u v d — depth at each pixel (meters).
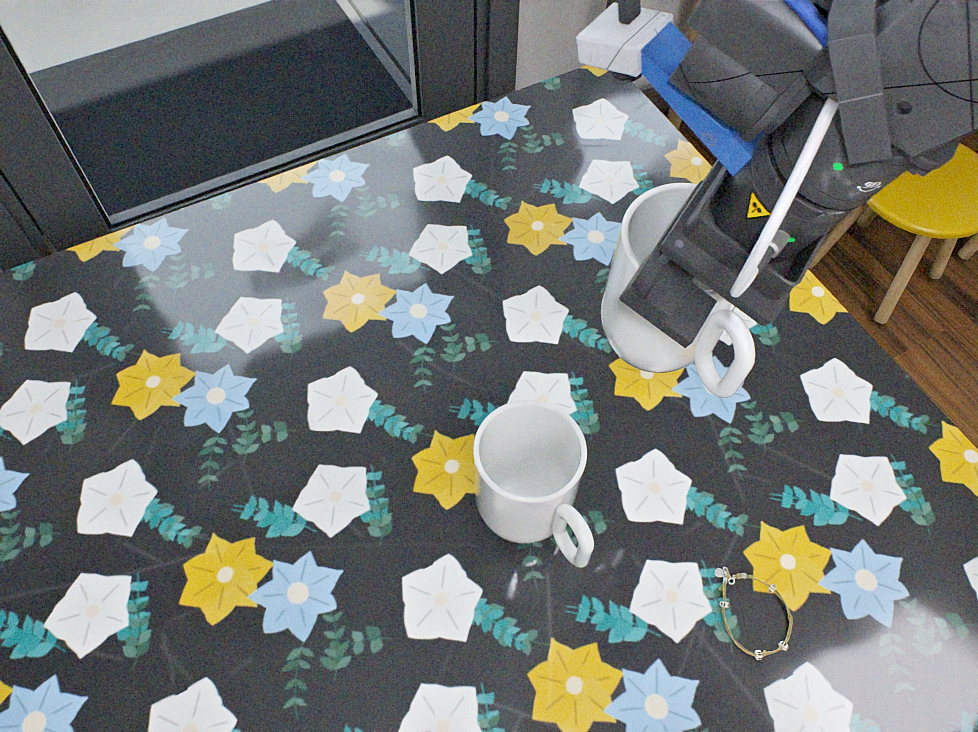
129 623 0.653
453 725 0.615
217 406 0.757
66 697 0.623
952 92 0.296
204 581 0.671
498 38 1.611
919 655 0.646
